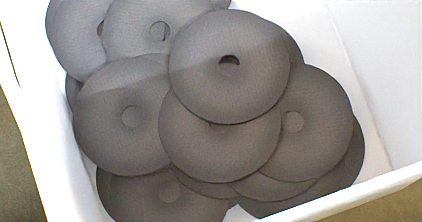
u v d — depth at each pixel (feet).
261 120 2.698
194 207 2.696
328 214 2.598
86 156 2.800
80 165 2.649
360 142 2.778
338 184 2.698
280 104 2.724
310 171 2.666
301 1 2.930
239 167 2.662
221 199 2.691
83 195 2.464
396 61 2.375
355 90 2.848
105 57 2.830
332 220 2.748
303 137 2.694
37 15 2.893
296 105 2.721
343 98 2.723
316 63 2.873
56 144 2.270
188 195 2.706
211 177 2.660
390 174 1.890
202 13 2.831
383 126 2.729
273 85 2.718
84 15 2.875
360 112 2.829
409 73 2.298
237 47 2.764
